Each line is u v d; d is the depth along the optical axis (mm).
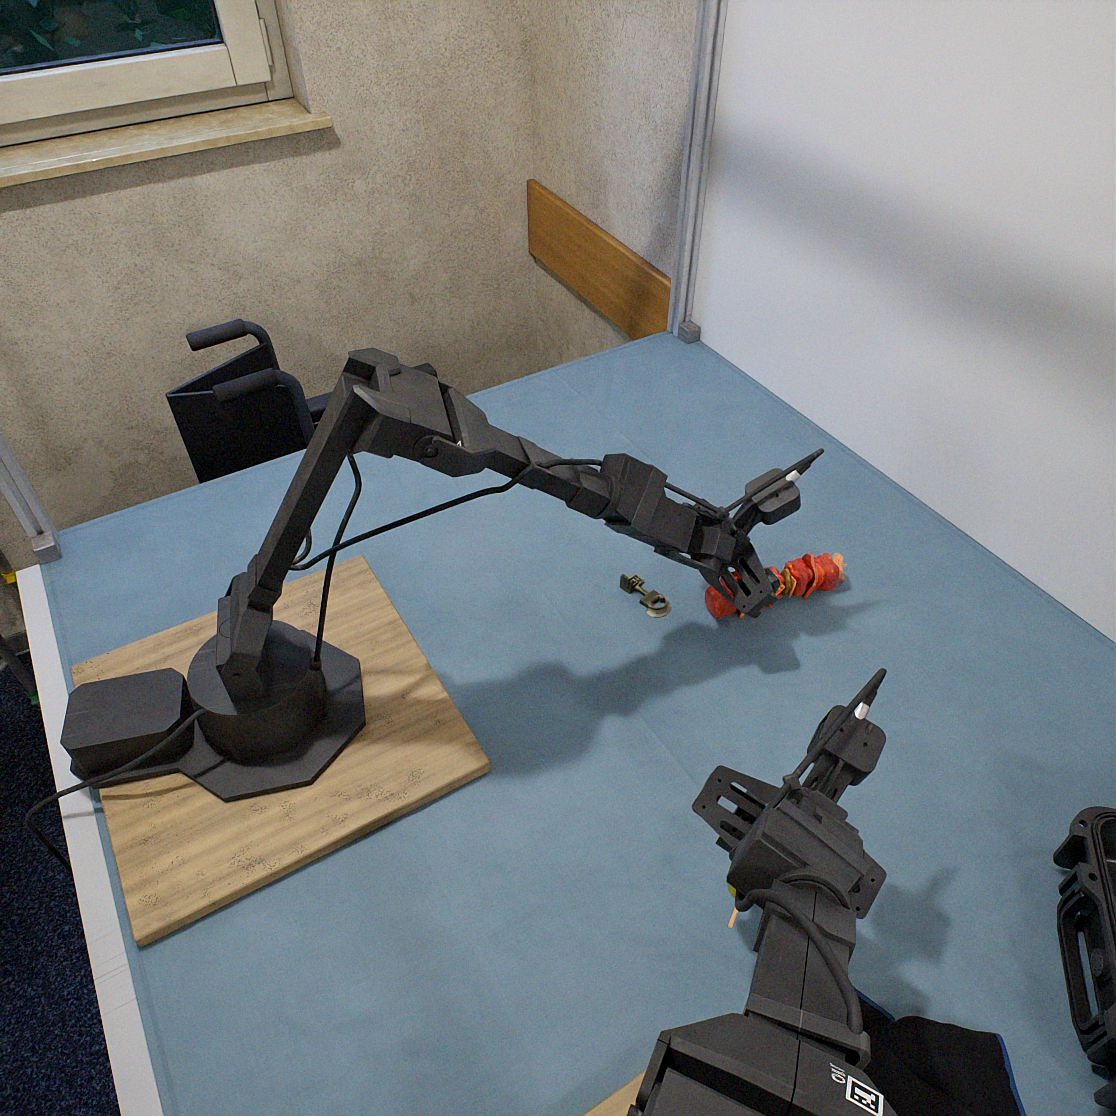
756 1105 308
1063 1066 683
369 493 1203
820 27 1038
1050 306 916
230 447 1488
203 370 1927
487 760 873
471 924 771
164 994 729
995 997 722
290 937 764
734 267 1341
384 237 1936
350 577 1061
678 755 895
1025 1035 700
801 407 1325
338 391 678
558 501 1187
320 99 1691
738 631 1016
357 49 1666
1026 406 986
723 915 775
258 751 860
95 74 1568
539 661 986
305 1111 667
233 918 776
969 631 1013
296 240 1844
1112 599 980
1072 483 970
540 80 1836
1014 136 881
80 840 835
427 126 1826
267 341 1526
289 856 800
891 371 1142
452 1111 666
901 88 974
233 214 1748
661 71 1463
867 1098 311
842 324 1188
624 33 1518
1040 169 871
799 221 1186
